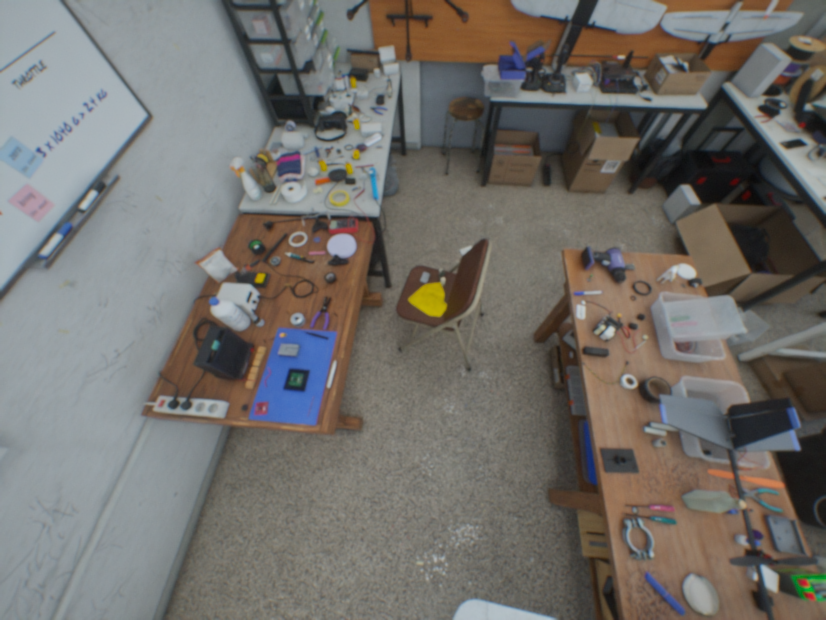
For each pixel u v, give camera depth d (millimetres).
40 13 874
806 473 1605
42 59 886
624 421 1177
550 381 1979
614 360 1290
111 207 1111
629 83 2155
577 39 2119
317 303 1430
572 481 1716
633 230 2564
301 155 1856
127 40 1125
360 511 1659
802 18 2008
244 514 1657
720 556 984
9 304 864
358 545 1590
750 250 2134
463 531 1614
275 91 2093
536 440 1816
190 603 1489
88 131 1011
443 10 2113
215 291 1465
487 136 2846
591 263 1450
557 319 1785
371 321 2190
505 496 1686
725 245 2070
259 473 1747
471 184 2837
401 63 2442
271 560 1564
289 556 1571
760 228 2327
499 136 2780
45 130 903
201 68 1464
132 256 1199
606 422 1175
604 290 1450
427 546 1585
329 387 1242
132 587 1300
